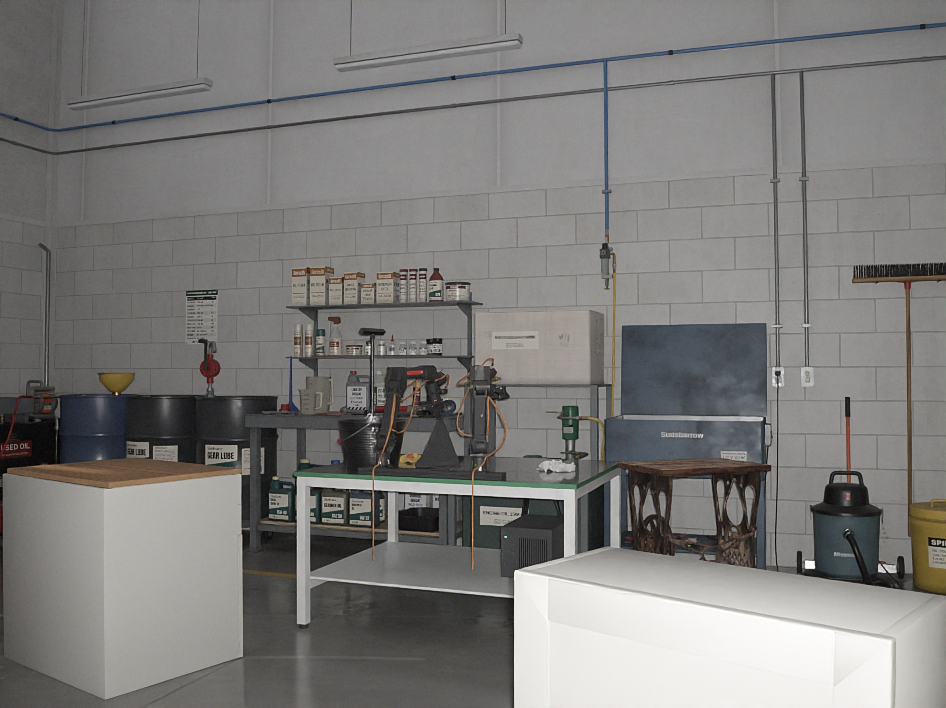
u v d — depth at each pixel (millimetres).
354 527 5549
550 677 1765
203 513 3437
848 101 5215
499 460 4565
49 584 3294
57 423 6585
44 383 7111
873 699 1328
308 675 3364
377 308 6239
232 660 3531
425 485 3801
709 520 5425
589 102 5759
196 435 6079
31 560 3376
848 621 1424
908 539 5035
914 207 5076
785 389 5296
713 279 5459
